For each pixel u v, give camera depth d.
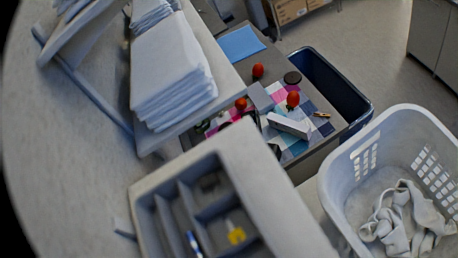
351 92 1.194
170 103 0.507
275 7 2.451
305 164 0.979
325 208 0.493
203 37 0.734
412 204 0.618
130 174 0.475
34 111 0.243
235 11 2.712
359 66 2.256
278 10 2.495
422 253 0.507
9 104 0.185
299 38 2.705
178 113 0.542
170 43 0.566
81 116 0.384
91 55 0.530
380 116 0.580
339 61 2.356
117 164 0.442
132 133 0.574
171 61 0.516
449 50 1.538
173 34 0.590
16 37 0.222
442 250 0.512
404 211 0.628
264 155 0.380
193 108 0.551
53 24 0.363
